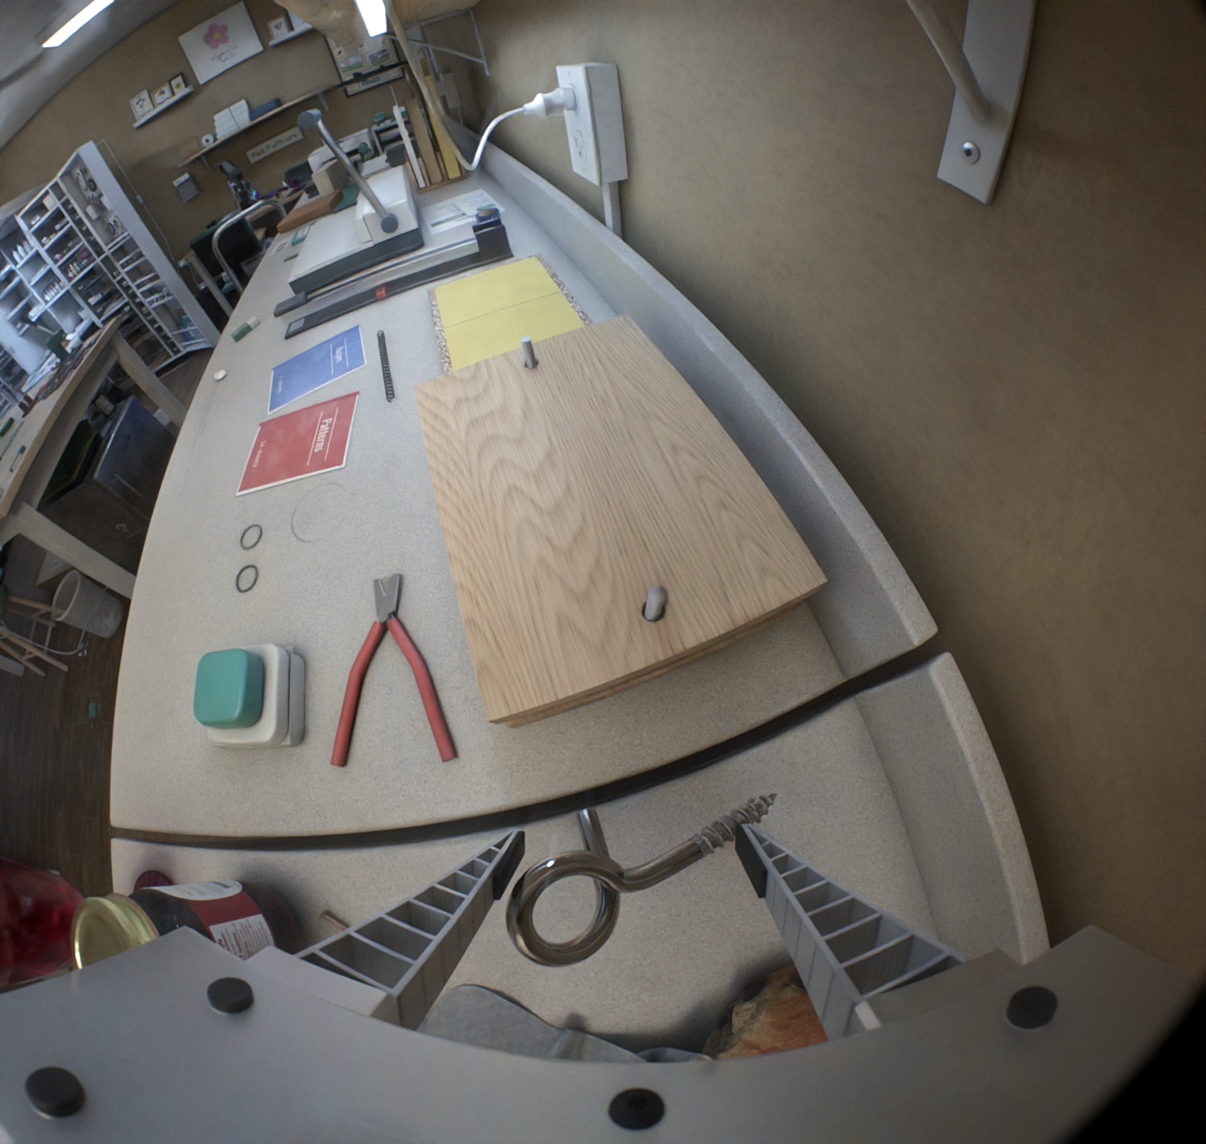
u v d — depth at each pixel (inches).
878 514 7.74
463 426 12.12
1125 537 2.20
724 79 6.65
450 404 12.76
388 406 16.87
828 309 7.39
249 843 10.99
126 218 69.96
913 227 4.50
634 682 8.88
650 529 9.19
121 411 52.90
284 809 9.02
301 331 22.66
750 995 4.47
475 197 30.01
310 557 13.50
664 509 9.38
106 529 52.06
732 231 9.49
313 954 2.00
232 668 9.29
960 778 4.33
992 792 3.69
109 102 60.16
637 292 14.03
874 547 6.78
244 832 8.72
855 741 7.30
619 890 3.75
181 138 78.29
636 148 11.97
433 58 43.99
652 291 12.81
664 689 9.22
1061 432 3.08
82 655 57.86
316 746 9.94
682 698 9.00
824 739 7.57
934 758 5.07
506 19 15.82
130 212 70.37
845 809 6.54
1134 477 2.00
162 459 59.67
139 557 59.22
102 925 3.48
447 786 8.92
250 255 84.76
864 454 7.76
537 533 9.73
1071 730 2.87
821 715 7.93
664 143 10.33
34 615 57.33
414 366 18.02
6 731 50.46
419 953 2.41
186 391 101.09
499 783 8.77
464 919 2.85
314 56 74.54
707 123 8.10
